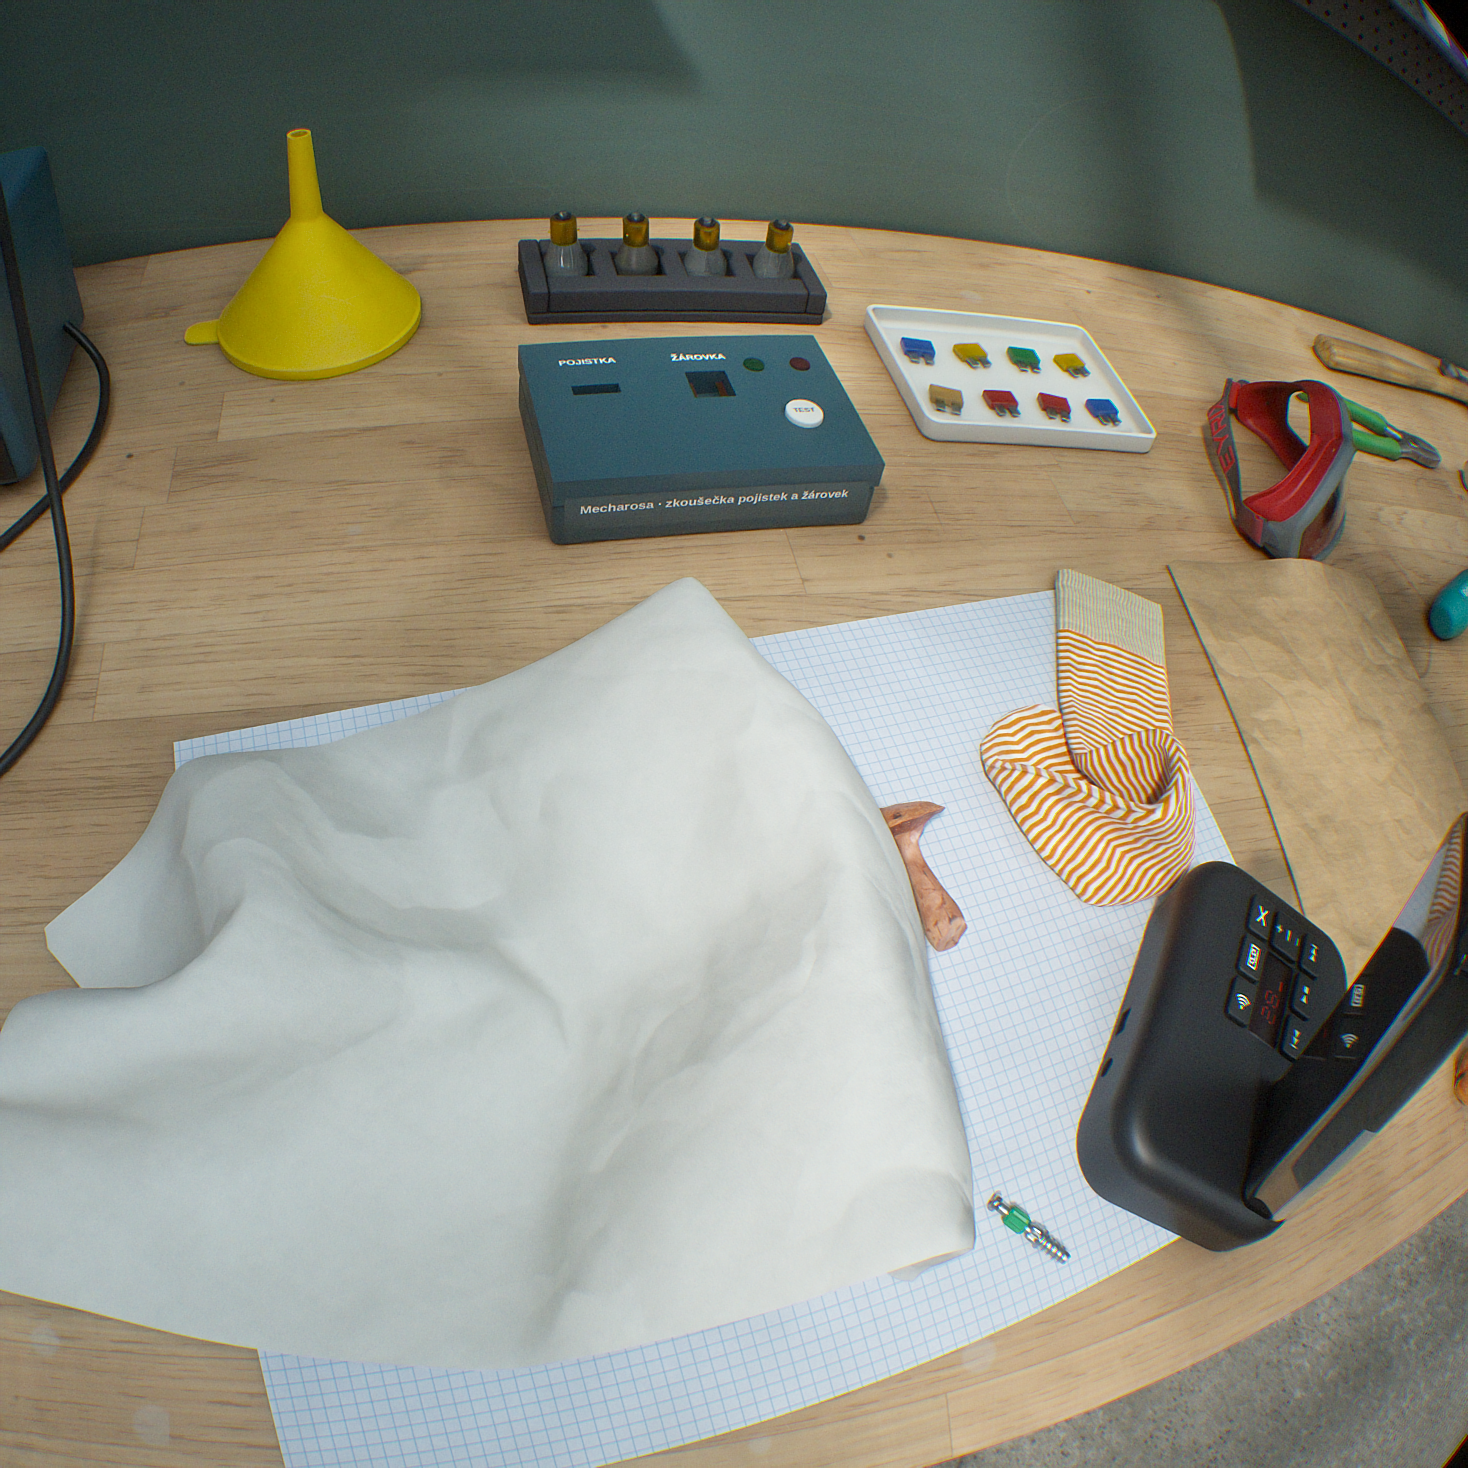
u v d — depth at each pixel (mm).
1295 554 493
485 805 414
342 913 355
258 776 400
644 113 613
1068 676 452
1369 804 423
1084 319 639
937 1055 296
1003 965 386
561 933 386
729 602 483
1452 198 547
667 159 643
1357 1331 945
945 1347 306
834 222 686
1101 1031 368
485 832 411
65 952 385
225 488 523
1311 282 688
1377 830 414
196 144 599
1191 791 358
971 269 662
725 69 585
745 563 496
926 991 315
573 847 386
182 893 373
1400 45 400
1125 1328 302
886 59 573
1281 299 710
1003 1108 354
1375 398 642
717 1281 275
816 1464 287
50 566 496
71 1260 319
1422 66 404
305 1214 336
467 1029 350
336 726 444
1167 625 484
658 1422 297
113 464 536
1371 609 496
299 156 504
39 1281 314
